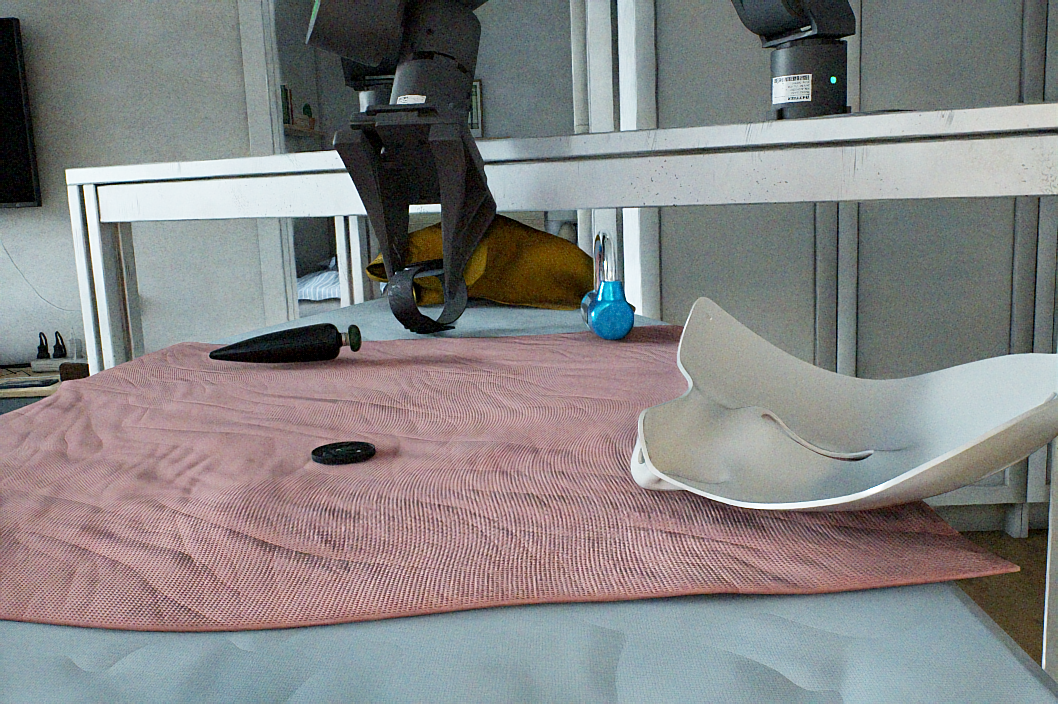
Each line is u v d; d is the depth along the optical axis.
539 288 0.876
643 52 2.414
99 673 0.221
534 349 0.610
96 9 2.991
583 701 0.200
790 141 0.633
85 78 3.026
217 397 0.513
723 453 0.324
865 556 0.263
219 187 0.879
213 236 3.101
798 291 2.519
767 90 2.436
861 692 0.199
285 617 0.242
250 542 0.292
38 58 3.018
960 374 0.366
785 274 2.512
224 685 0.213
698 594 0.249
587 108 3.056
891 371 2.550
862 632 0.225
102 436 0.441
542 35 6.618
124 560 0.285
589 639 0.227
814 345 2.546
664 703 0.198
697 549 0.273
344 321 0.806
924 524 0.285
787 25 0.803
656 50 2.428
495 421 0.437
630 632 0.230
